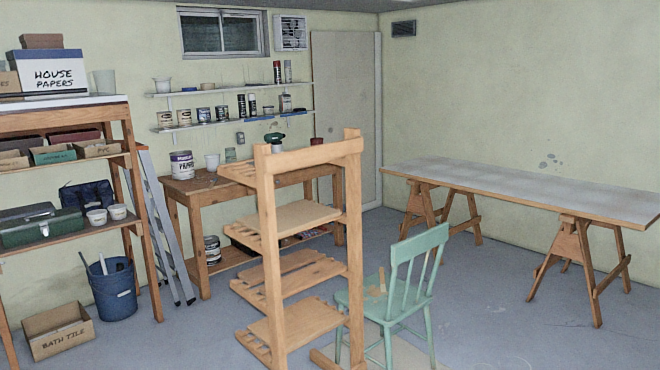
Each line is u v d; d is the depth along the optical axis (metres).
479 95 3.915
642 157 3.067
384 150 4.944
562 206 2.707
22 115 2.254
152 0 3.103
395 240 4.158
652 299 3.022
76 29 2.864
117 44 3.039
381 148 4.957
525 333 2.710
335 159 1.930
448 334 2.730
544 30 3.386
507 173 3.494
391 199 5.020
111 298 2.947
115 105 2.534
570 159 3.436
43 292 3.024
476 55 3.858
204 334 2.826
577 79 3.280
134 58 3.128
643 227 2.380
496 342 2.637
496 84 3.773
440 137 4.328
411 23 4.281
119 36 3.038
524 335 2.692
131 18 3.067
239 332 2.130
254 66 3.767
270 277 1.731
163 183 3.239
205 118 3.398
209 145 3.630
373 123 4.819
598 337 2.646
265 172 1.593
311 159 1.711
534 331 2.726
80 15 2.864
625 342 2.592
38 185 2.887
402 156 4.758
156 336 2.825
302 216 1.973
